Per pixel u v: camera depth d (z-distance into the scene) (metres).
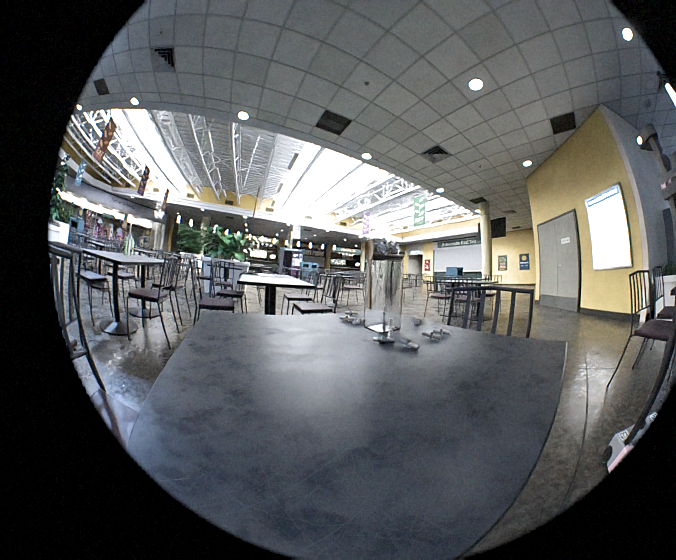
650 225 0.909
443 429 0.144
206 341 0.270
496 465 0.071
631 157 1.120
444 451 0.109
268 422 0.131
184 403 0.093
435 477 0.076
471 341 0.435
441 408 0.186
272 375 0.236
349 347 0.408
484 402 0.182
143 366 0.472
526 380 0.205
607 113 1.299
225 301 1.582
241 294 2.115
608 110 1.298
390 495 0.060
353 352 0.381
